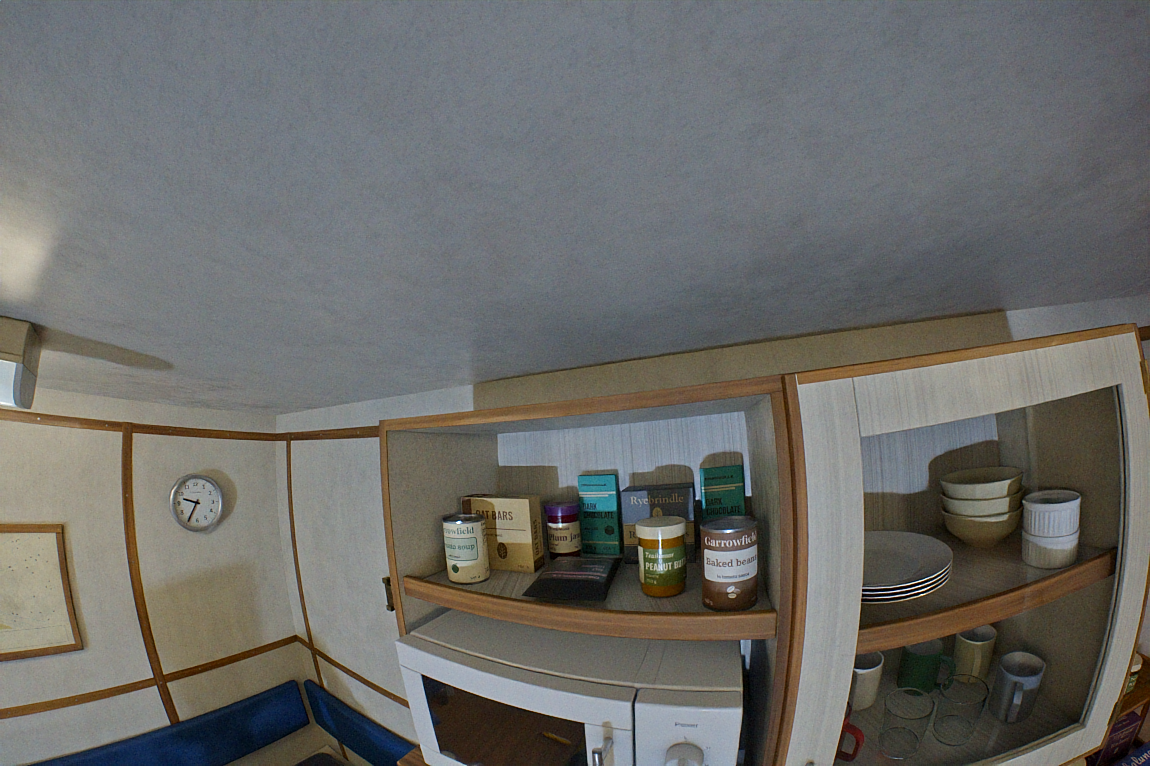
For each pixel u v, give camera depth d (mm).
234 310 304
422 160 173
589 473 724
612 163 192
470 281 335
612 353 665
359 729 851
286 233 207
